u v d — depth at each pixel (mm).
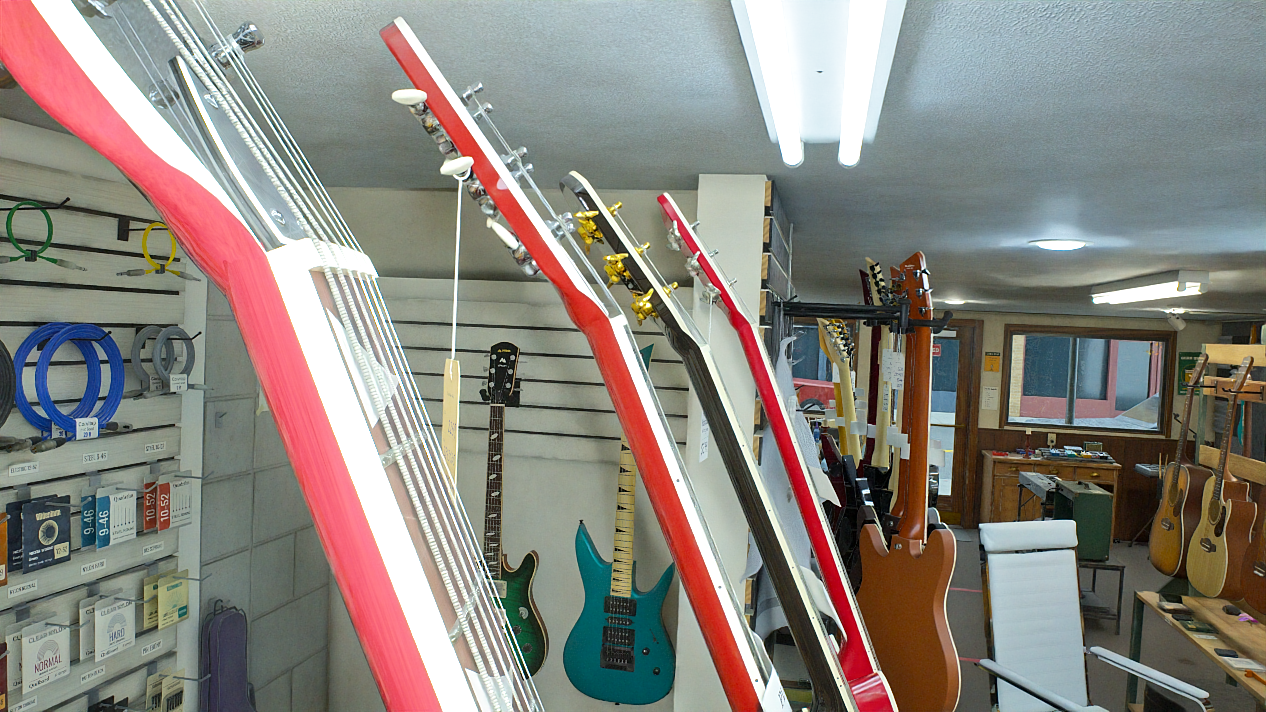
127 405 1901
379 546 153
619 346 458
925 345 1975
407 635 154
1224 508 3598
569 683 2634
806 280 5355
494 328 2642
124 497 1825
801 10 779
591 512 2611
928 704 1878
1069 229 2488
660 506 466
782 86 891
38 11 133
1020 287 5055
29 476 1662
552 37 1038
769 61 806
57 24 134
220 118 171
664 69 1147
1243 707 3931
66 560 1685
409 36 436
